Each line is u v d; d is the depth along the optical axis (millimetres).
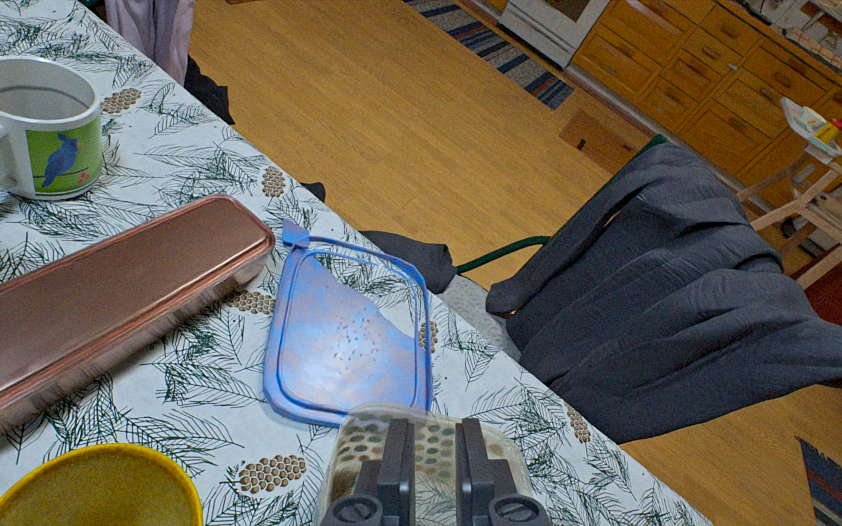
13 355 287
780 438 1941
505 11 3557
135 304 338
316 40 2369
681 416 602
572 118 3166
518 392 488
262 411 372
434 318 501
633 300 709
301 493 347
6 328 295
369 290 491
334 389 407
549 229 2187
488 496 110
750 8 2993
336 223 528
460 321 515
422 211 1876
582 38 3421
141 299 342
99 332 316
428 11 3265
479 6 3677
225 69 1911
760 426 1935
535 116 2926
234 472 337
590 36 3397
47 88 406
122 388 340
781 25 3374
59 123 359
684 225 667
